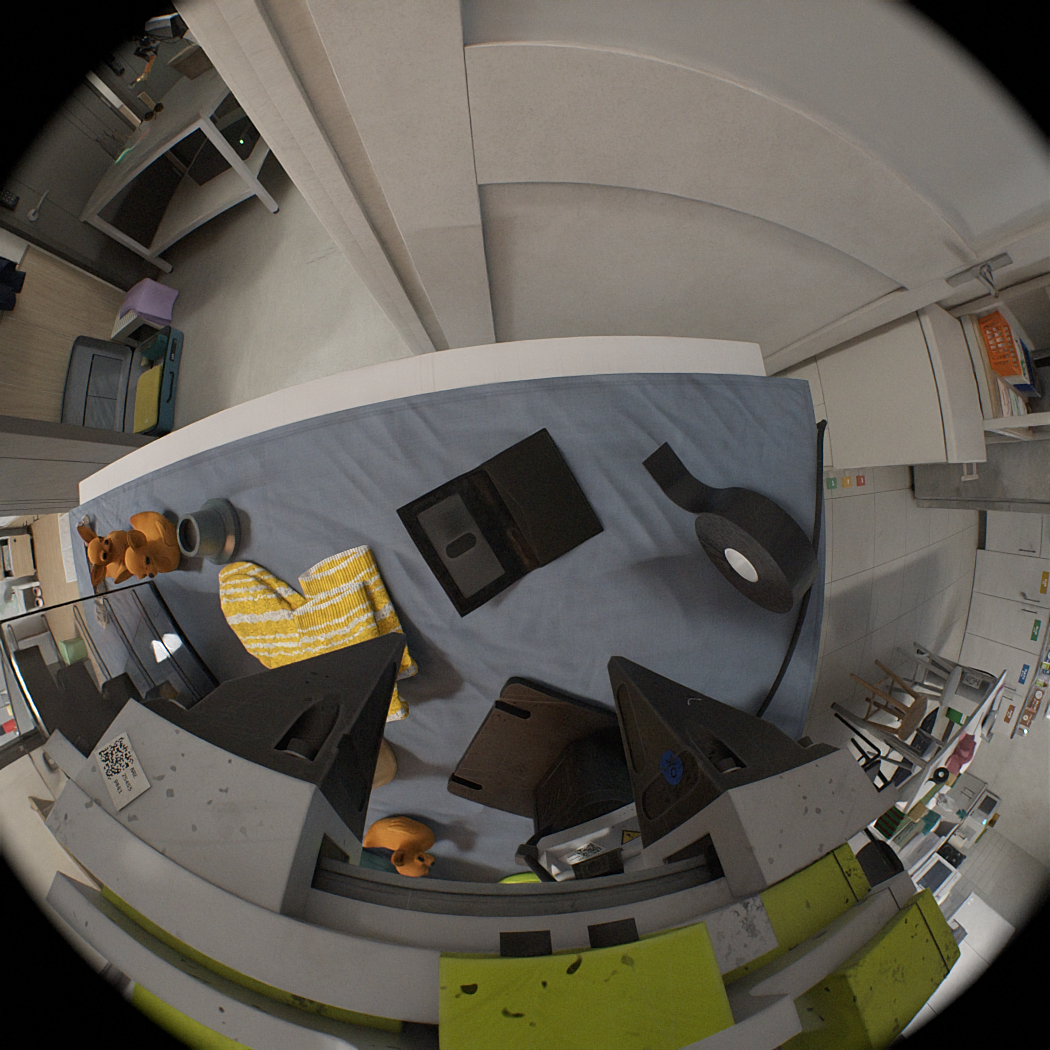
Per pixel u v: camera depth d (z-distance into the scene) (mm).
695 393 223
